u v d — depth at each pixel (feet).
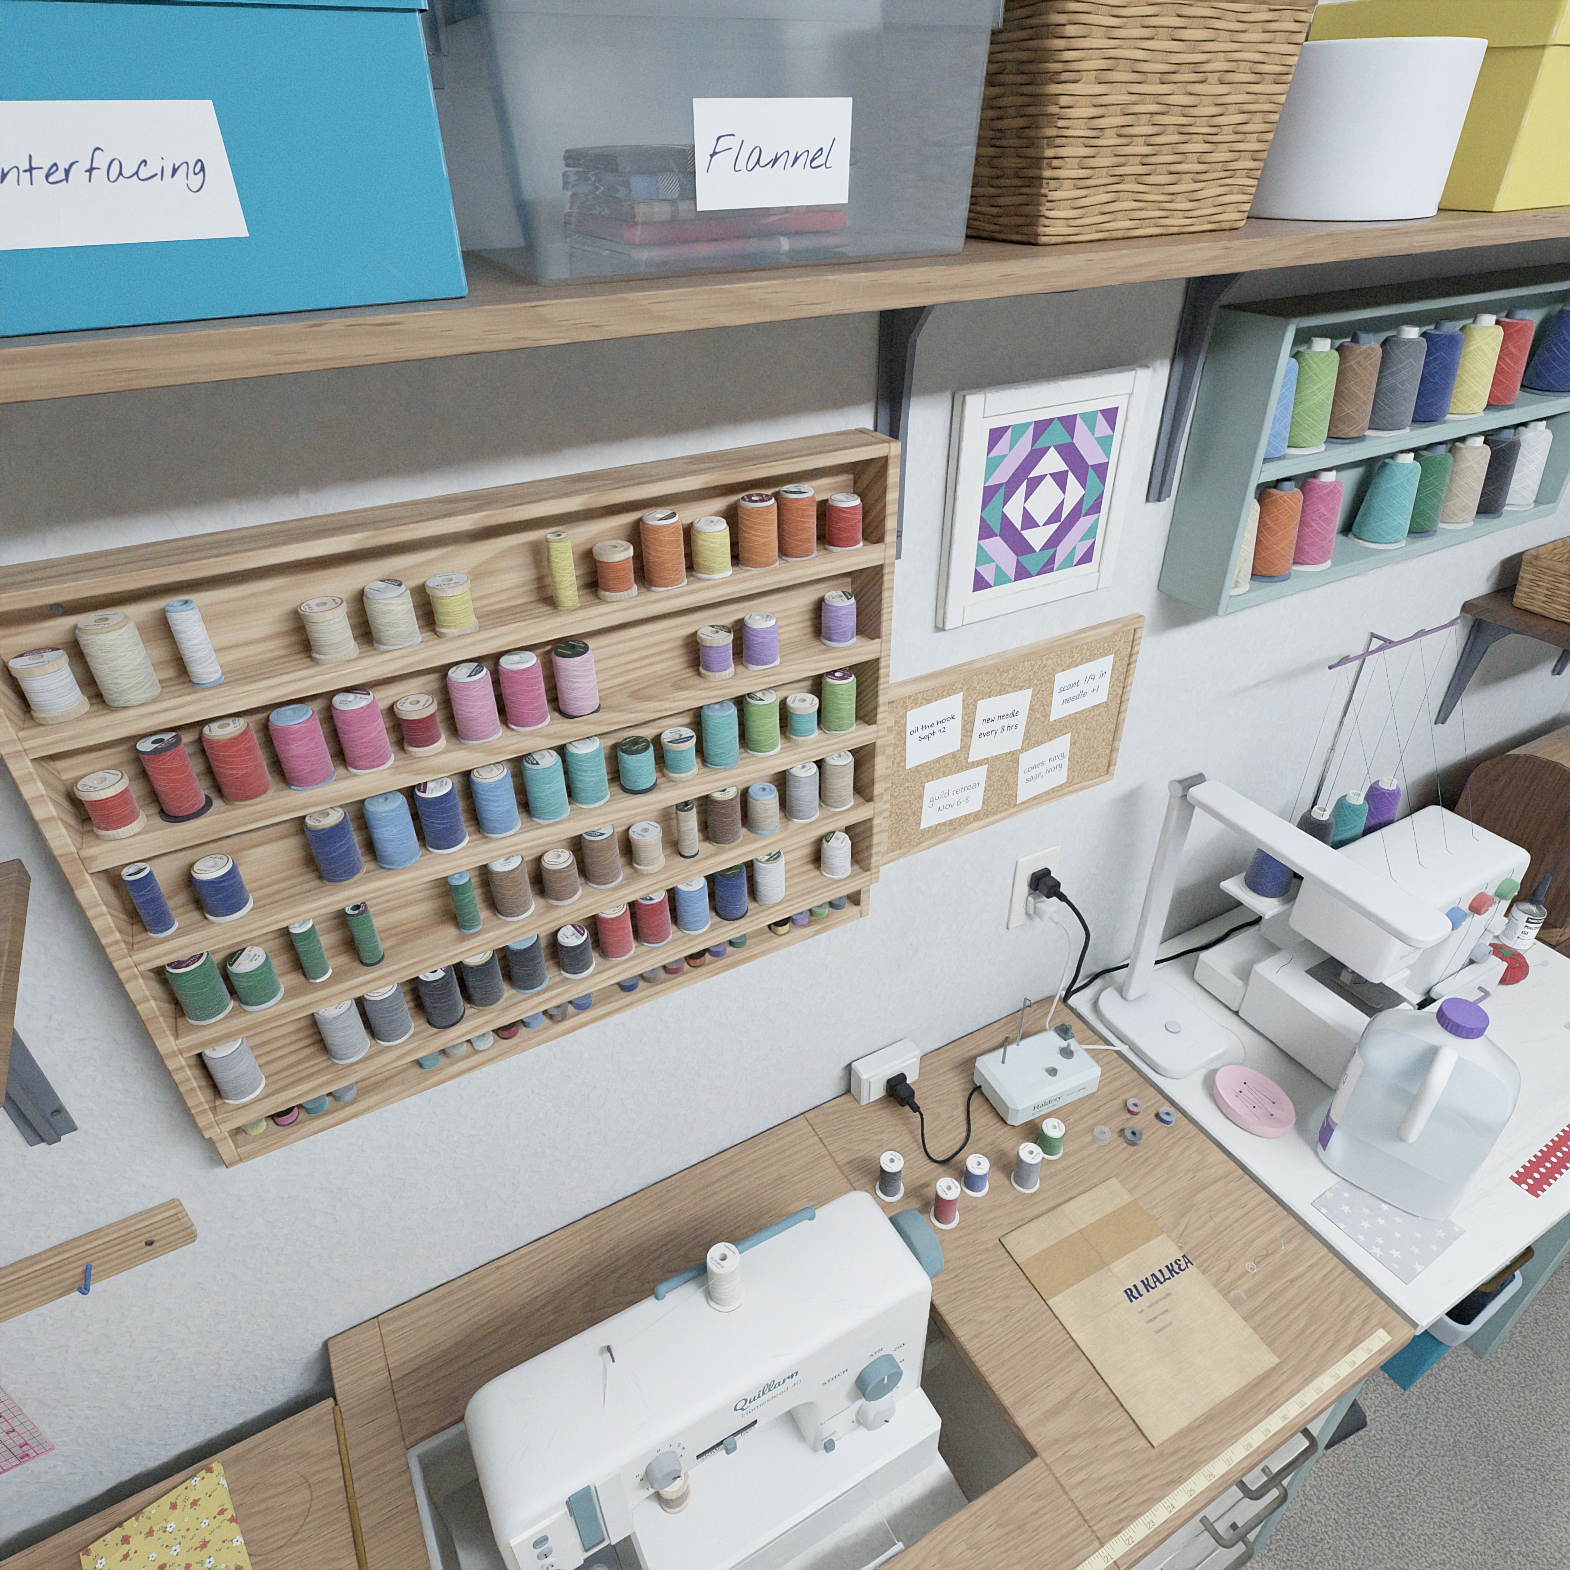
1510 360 3.735
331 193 1.334
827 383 2.618
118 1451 3.208
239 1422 3.419
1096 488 3.217
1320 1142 3.897
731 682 2.705
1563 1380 5.575
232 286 1.328
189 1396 3.245
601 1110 3.561
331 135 1.305
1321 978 4.262
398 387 2.127
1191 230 2.140
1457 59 2.180
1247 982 4.462
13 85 1.138
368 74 1.294
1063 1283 3.502
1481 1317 5.051
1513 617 4.690
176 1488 2.991
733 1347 2.691
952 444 2.886
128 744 2.189
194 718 2.072
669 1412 2.557
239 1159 2.733
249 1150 2.734
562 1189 3.666
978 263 1.771
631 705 2.586
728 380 2.481
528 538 2.408
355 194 1.348
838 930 3.728
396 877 2.487
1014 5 1.798
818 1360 2.748
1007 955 4.386
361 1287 3.394
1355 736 4.992
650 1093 3.649
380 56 1.291
